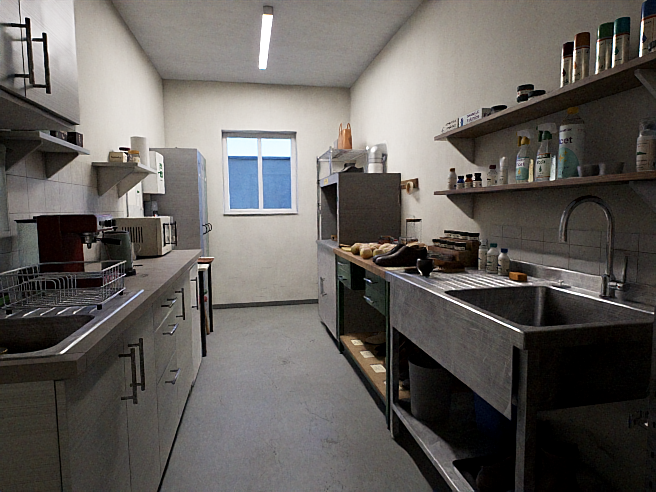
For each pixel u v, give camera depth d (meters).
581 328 1.086
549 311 1.647
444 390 1.906
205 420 2.353
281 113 4.957
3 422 0.826
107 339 1.026
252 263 5.033
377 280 2.337
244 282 5.032
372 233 3.469
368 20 3.274
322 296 4.067
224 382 2.868
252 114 4.892
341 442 2.118
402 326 1.905
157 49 3.819
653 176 1.117
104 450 1.058
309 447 2.076
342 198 3.394
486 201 2.250
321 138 5.077
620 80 1.292
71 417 0.871
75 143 1.889
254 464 1.943
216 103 4.802
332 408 2.479
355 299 3.470
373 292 2.419
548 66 1.765
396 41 3.506
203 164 4.535
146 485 1.457
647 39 1.213
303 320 4.441
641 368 1.188
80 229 1.578
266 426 2.281
